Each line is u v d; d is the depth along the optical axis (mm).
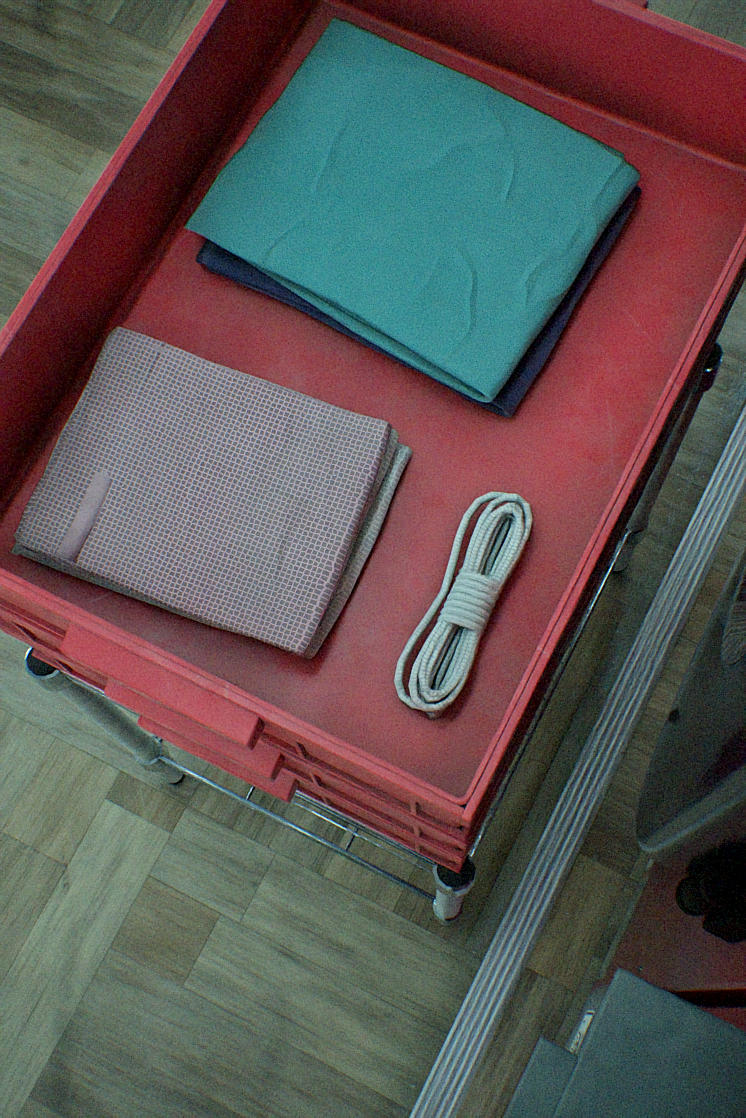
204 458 870
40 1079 1595
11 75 1986
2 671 1735
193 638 879
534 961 1518
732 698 665
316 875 1651
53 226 1913
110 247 895
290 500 861
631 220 954
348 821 1100
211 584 847
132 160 869
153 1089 1588
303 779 961
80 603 888
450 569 869
